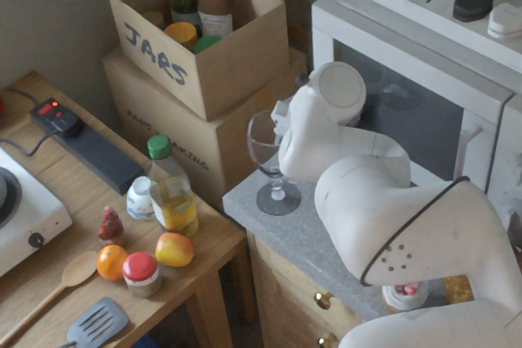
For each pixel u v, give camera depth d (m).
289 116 1.041
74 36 1.969
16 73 1.899
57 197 1.588
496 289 0.669
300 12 2.052
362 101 0.963
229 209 1.345
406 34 1.159
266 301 1.585
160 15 1.784
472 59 1.110
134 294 1.409
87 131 1.664
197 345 2.194
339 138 0.935
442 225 0.684
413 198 0.698
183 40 1.695
